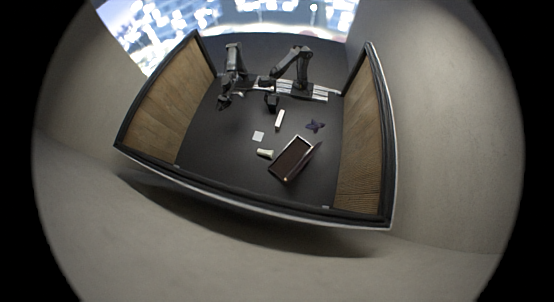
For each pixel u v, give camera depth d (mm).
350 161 809
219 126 1109
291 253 395
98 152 550
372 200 483
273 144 1050
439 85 435
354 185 682
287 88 1169
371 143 594
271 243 461
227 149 1048
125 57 563
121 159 811
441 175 434
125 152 431
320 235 692
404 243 494
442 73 386
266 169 997
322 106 1141
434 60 422
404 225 622
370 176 547
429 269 171
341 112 1122
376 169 512
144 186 621
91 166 335
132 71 702
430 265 190
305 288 204
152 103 680
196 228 398
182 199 738
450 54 270
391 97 999
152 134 747
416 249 368
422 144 618
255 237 491
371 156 574
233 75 824
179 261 188
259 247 400
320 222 352
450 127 389
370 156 584
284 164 993
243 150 1042
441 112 451
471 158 243
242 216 817
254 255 332
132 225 210
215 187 395
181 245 252
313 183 960
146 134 694
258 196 377
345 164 881
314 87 1156
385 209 350
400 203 730
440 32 268
